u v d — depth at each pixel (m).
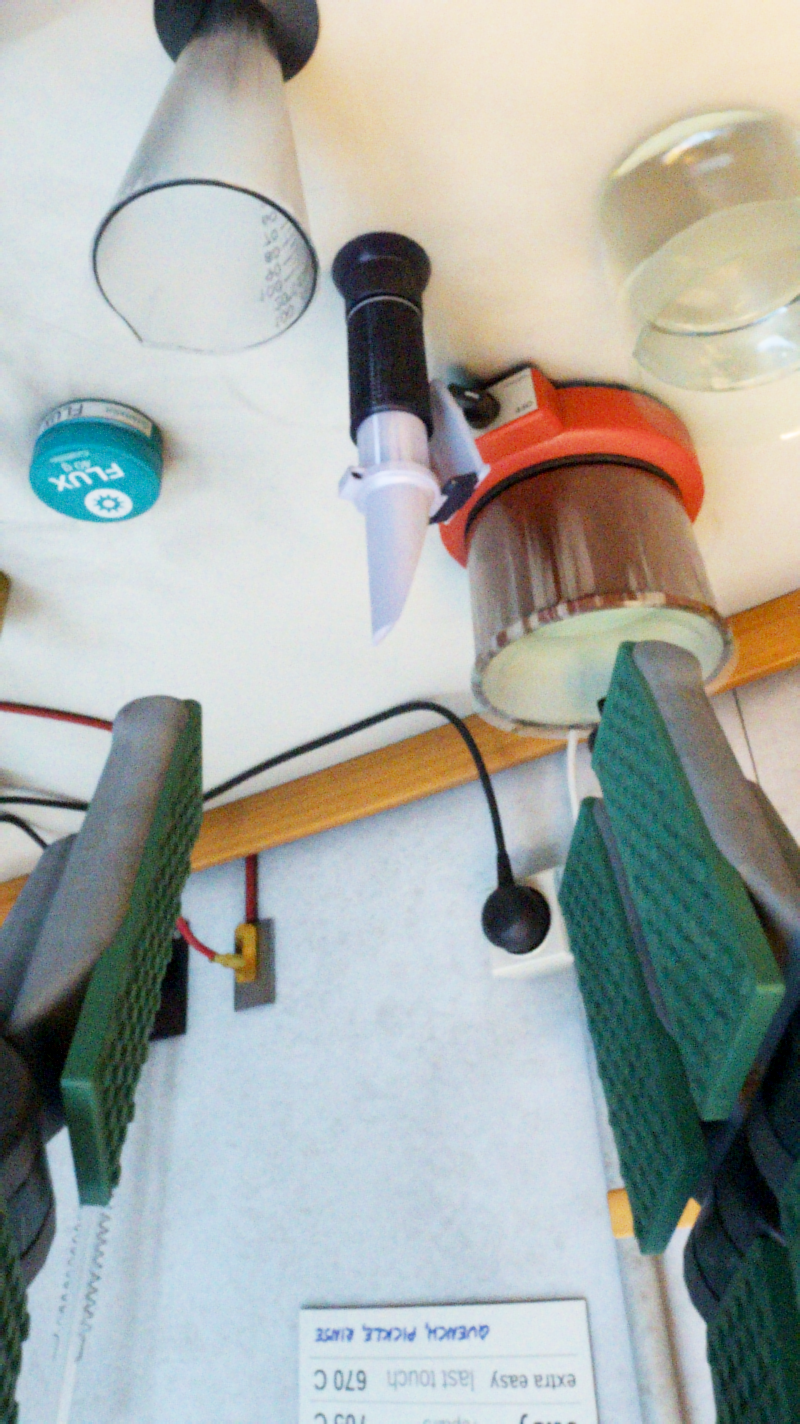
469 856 0.709
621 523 0.429
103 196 0.355
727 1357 0.113
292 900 0.766
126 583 0.550
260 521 0.522
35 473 0.427
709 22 0.334
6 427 0.441
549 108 0.354
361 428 0.343
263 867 0.796
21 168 0.341
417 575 0.582
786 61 0.350
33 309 0.391
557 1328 0.525
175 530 0.518
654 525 0.435
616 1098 0.145
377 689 0.688
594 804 0.178
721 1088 0.114
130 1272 0.675
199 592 0.566
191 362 0.427
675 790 0.136
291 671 0.652
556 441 0.446
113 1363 0.645
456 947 0.679
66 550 0.519
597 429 0.446
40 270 0.377
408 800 0.739
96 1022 0.107
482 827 0.715
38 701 0.643
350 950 0.719
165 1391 0.618
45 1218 0.103
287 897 0.770
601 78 0.347
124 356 0.418
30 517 0.493
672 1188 0.123
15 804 0.771
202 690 0.658
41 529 0.502
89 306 0.394
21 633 0.576
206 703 0.673
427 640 0.643
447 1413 0.529
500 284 0.417
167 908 0.139
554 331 0.443
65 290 0.386
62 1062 0.113
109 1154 0.110
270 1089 0.694
